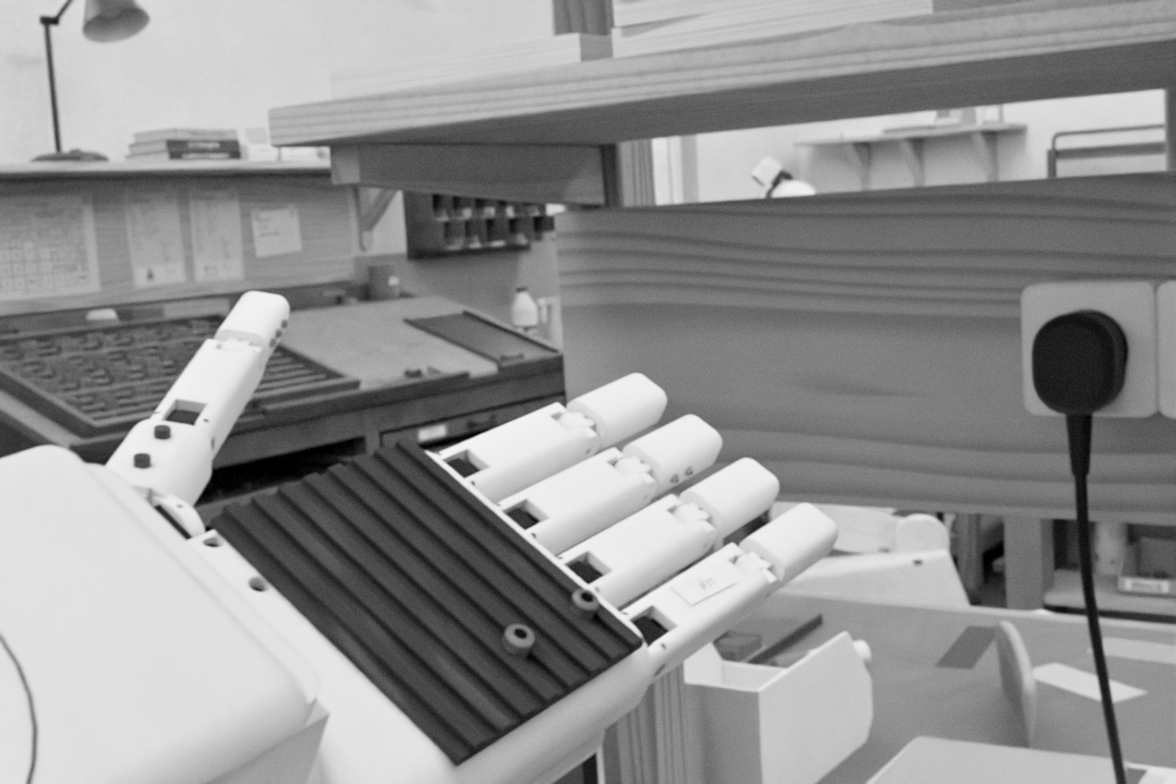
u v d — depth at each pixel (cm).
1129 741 114.5
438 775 26.3
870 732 120.9
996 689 129.2
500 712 27.3
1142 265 73.2
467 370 327.0
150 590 21.3
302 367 305.8
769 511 406.5
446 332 355.7
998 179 542.8
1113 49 50.5
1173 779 105.0
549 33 458.6
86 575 21.1
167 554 22.1
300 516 30.0
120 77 322.0
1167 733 115.6
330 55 374.5
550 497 34.8
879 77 56.4
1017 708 118.9
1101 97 517.0
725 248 86.9
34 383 261.8
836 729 113.9
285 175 362.8
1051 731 118.0
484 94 65.6
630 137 86.3
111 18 284.5
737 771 104.3
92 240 315.2
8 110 299.4
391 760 26.0
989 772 108.5
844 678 115.0
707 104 64.7
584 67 62.4
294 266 363.9
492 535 31.6
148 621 20.9
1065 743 115.2
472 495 32.3
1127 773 106.4
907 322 80.9
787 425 86.1
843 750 115.1
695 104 64.3
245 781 21.4
